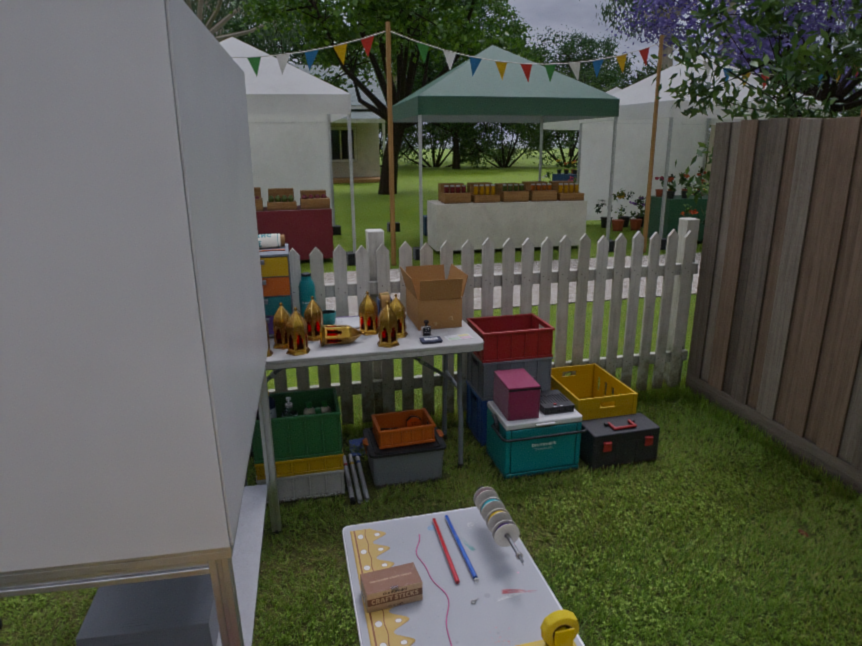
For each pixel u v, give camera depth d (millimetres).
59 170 922
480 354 3145
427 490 2814
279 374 3235
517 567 1417
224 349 1247
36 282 961
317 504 2739
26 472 1045
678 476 2919
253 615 1778
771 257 3137
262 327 2148
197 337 1041
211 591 1708
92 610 1627
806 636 1950
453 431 3414
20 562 1090
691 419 3515
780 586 2168
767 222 3128
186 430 1084
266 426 2378
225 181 1420
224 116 1466
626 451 3021
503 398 2917
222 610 1226
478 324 3345
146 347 1028
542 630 1131
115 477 1082
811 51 4098
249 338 1717
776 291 3105
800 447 3017
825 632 1963
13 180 912
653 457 3072
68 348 1001
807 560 2301
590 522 2554
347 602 2139
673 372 3864
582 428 3070
